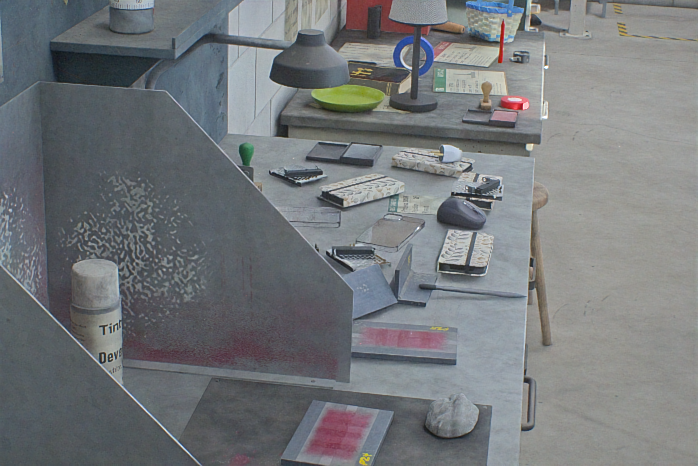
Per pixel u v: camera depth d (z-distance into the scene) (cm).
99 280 168.1
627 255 488.2
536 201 402.9
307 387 186.4
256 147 290.5
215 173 180.9
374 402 183.1
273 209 181.5
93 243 187.0
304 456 167.0
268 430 174.7
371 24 455.4
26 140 177.0
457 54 440.2
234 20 307.9
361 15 467.1
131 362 191.7
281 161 282.1
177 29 192.7
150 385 186.0
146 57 181.9
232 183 181.0
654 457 352.7
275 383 188.0
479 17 456.7
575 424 367.9
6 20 167.5
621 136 631.4
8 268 173.8
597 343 417.1
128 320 190.4
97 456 128.4
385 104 379.9
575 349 412.4
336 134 368.7
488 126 363.4
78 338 171.0
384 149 292.8
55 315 191.8
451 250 232.2
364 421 175.8
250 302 186.8
